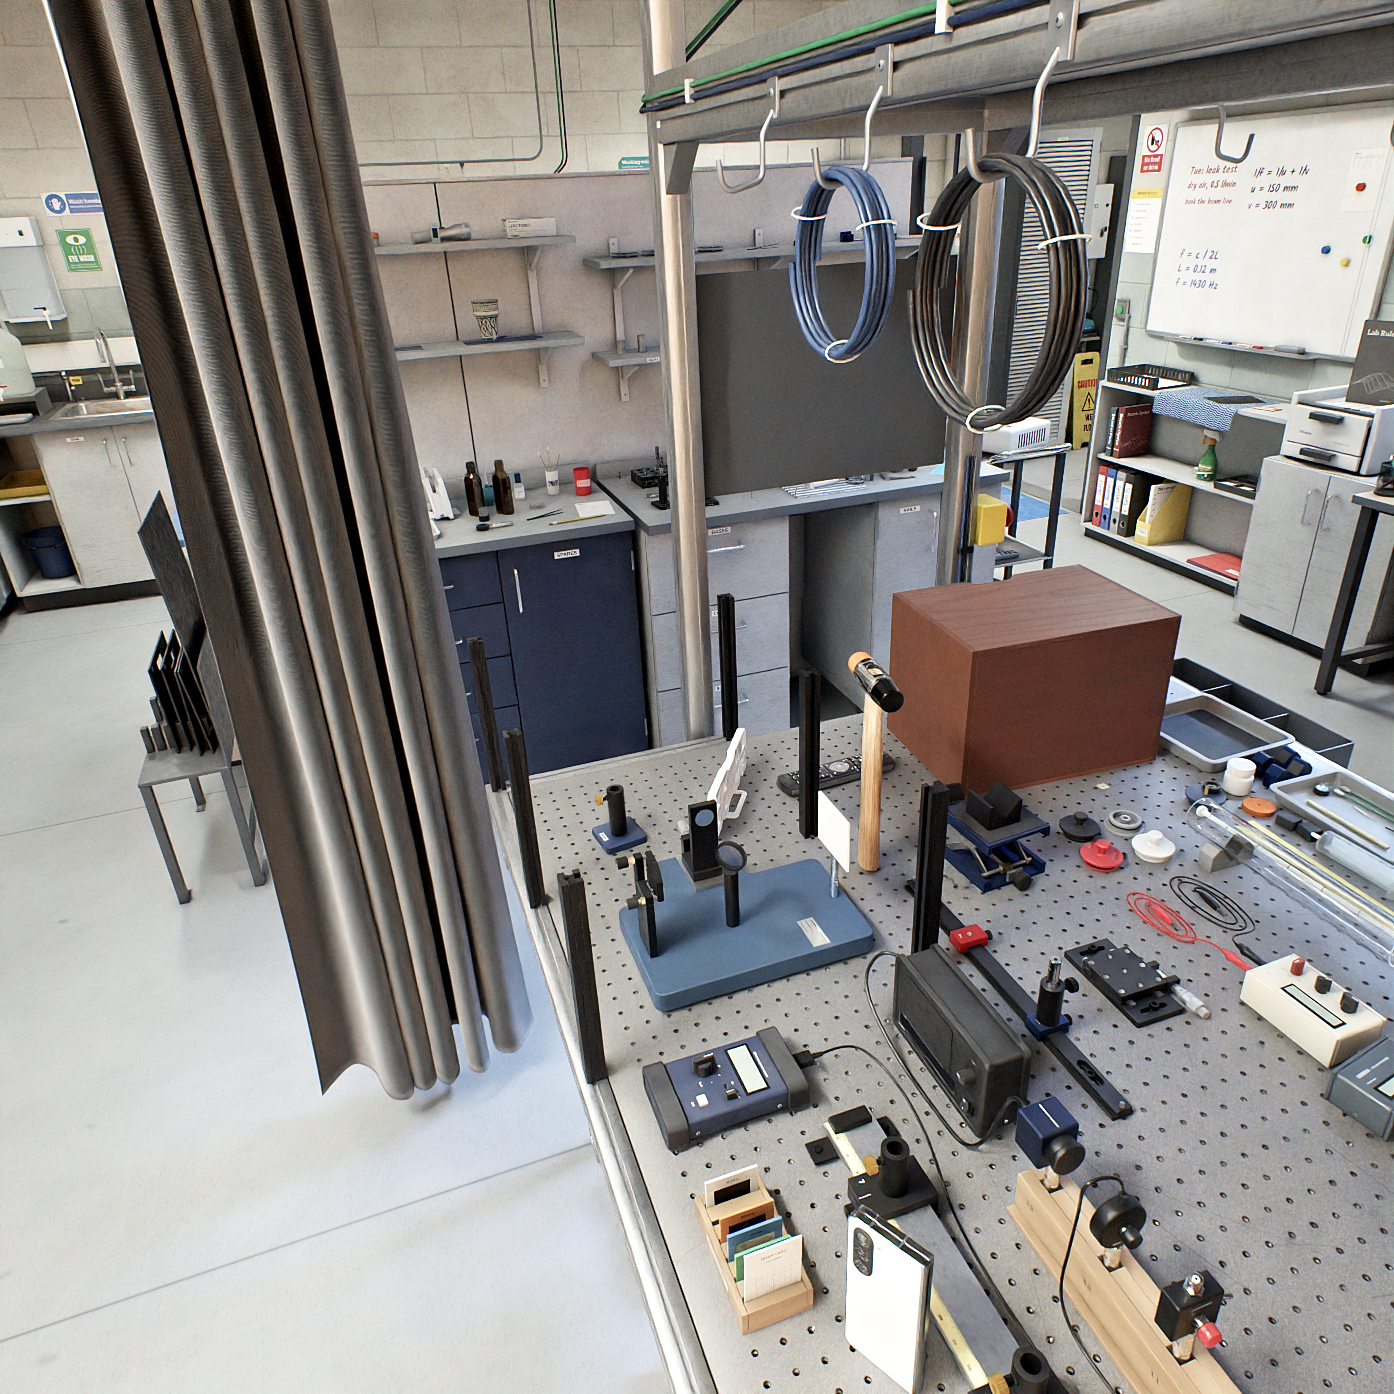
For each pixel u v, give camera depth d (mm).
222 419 1443
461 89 5235
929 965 1053
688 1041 1107
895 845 1415
